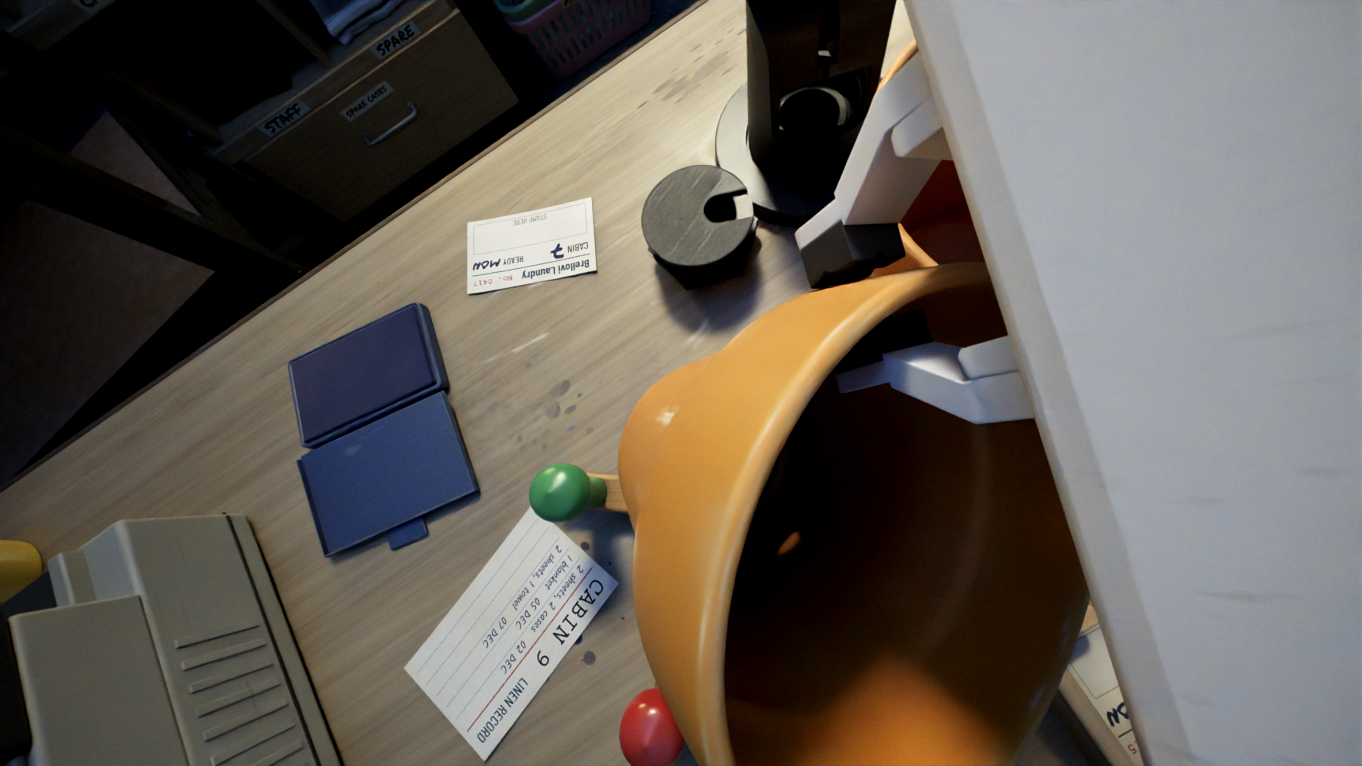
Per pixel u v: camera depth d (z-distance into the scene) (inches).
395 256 13.80
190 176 31.35
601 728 10.17
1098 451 2.27
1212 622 2.02
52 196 20.80
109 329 28.28
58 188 20.79
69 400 27.55
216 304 28.36
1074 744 8.64
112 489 13.59
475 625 11.05
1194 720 2.15
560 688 10.48
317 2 43.80
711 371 3.96
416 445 11.97
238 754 9.27
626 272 12.48
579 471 8.97
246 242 28.36
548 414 11.95
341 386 12.53
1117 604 2.35
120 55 39.01
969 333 5.16
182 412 13.79
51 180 20.50
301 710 10.66
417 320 12.64
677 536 3.20
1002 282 2.53
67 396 27.64
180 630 9.73
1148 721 2.34
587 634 10.64
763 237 12.08
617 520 11.09
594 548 11.03
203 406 13.72
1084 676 8.77
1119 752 7.46
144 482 13.47
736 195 10.87
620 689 10.28
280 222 57.59
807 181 11.57
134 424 13.98
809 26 8.51
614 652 10.46
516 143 14.00
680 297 12.08
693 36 13.83
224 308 28.82
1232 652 1.99
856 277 4.48
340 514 11.99
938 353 3.75
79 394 27.53
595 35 57.71
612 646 10.50
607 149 13.44
